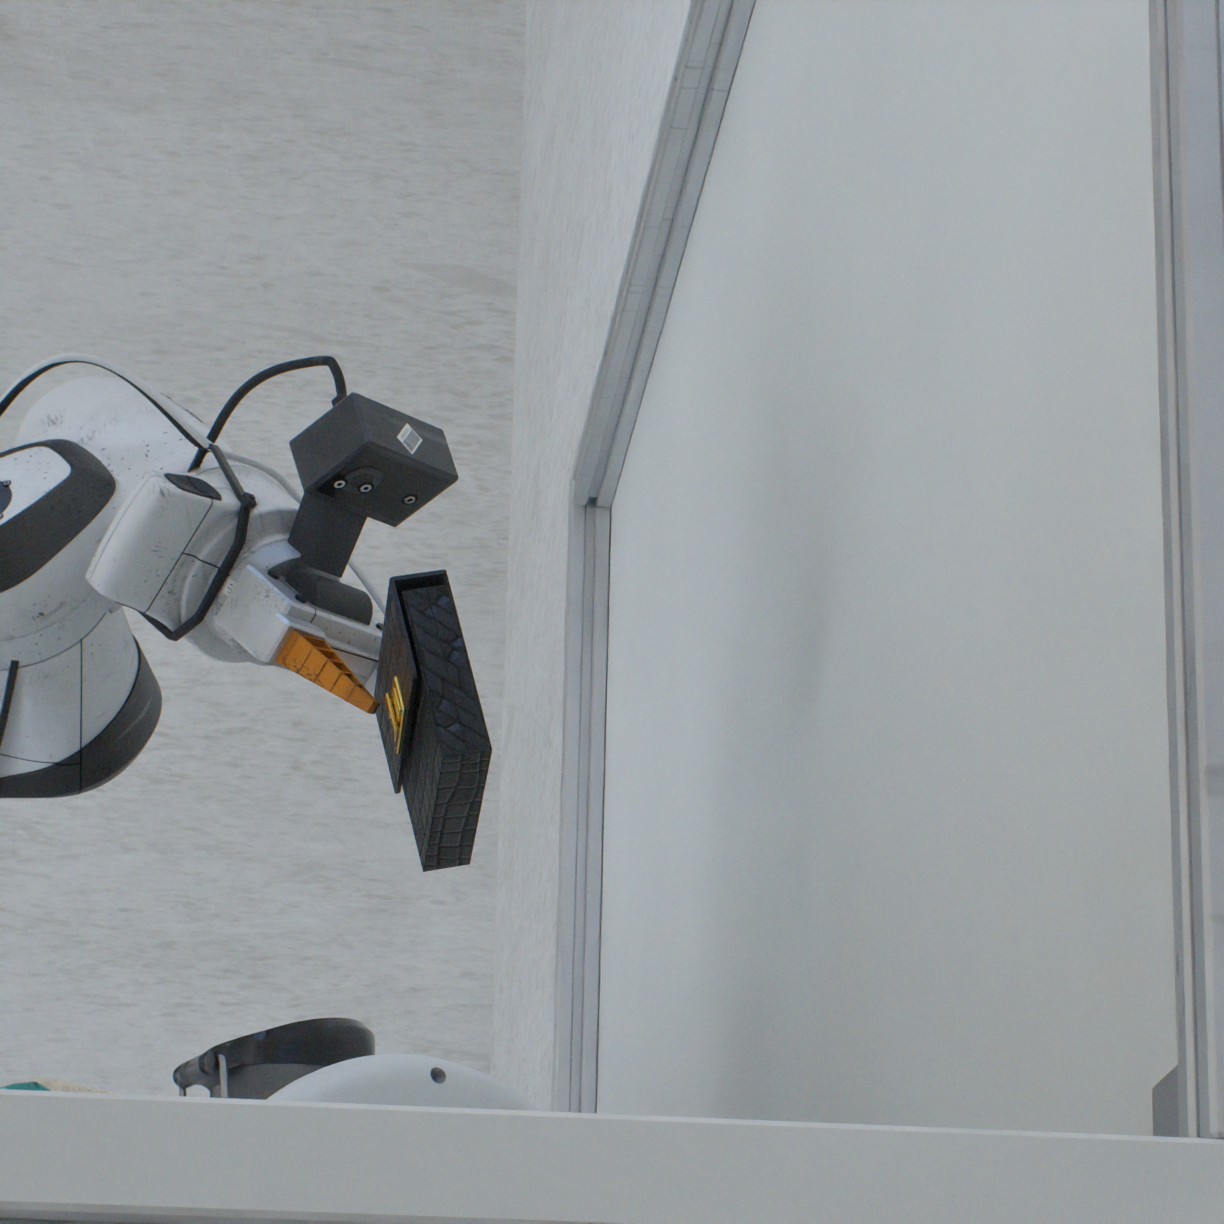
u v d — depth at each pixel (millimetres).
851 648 1561
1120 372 1089
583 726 2654
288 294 4468
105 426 1819
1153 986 1008
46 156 4469
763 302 1912
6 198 4442
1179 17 919
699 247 2224
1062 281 1178
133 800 4233
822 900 1601
